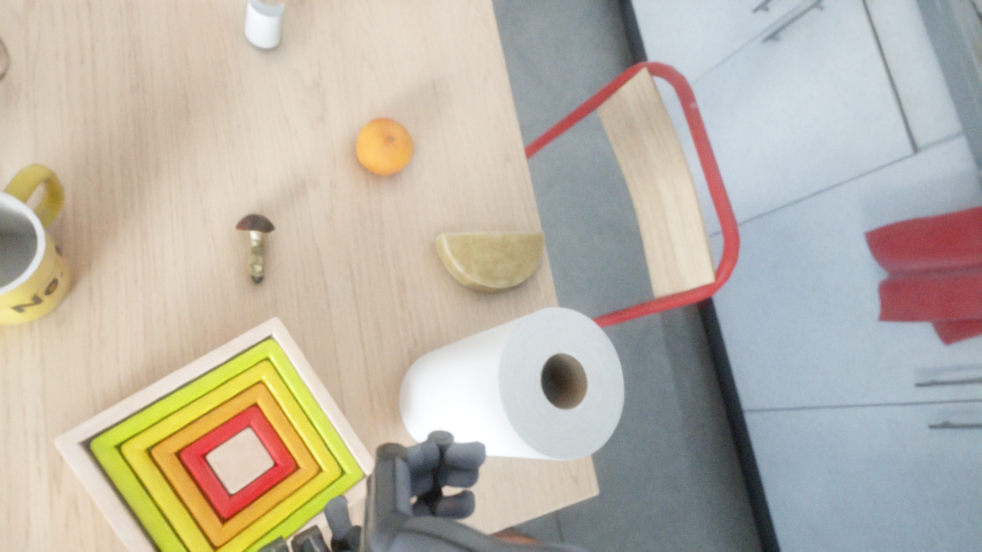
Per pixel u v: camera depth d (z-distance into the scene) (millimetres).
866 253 1322
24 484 413
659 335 1755
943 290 1109
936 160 1181
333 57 624
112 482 411
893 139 1249
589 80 1892
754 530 1742
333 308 554
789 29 1435
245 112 561
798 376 1504
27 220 404
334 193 585
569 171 1745
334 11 639
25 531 407
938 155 1177
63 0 507
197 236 511
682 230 809
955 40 1129
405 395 546
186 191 516
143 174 503
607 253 1736
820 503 1483
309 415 468
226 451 438
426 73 679
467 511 228
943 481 1226
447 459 219
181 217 509
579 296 1641
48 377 435
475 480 228
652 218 862
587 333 410
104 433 400
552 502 616
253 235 521
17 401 423
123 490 396
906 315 1178
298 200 564
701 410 1761
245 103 563
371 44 652
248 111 563
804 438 1506
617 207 1806
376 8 668
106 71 509
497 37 749
